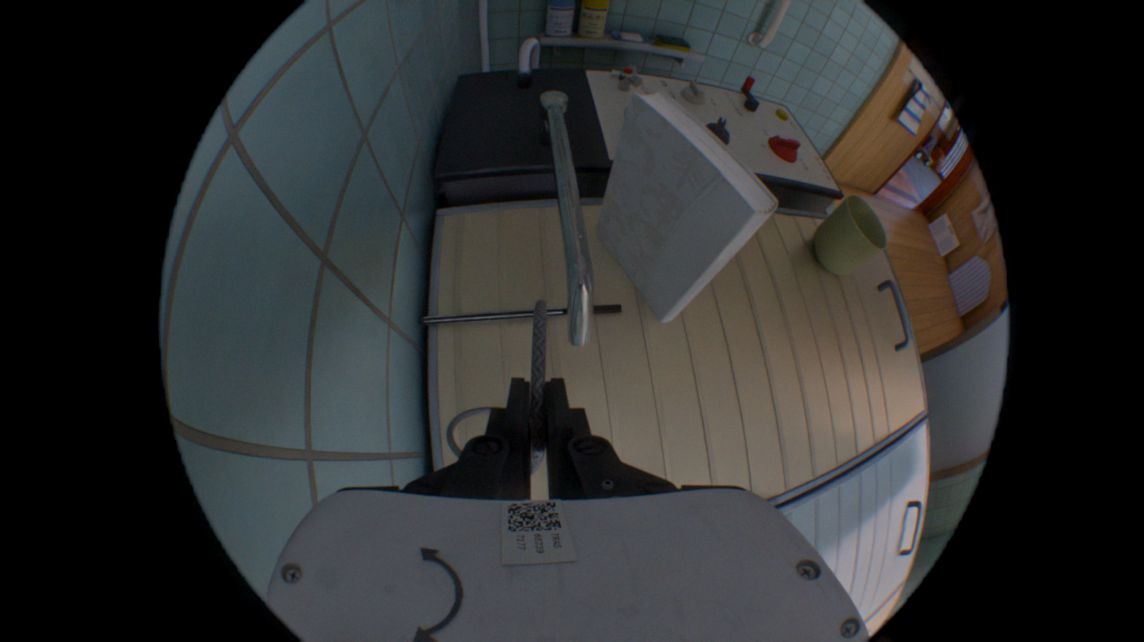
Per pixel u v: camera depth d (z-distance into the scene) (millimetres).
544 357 131
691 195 207
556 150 270
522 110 387
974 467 355
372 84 168
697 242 226
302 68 81
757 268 373
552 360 308
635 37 727
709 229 209
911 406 341
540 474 274
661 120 189
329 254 149
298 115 95
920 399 348
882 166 1266
